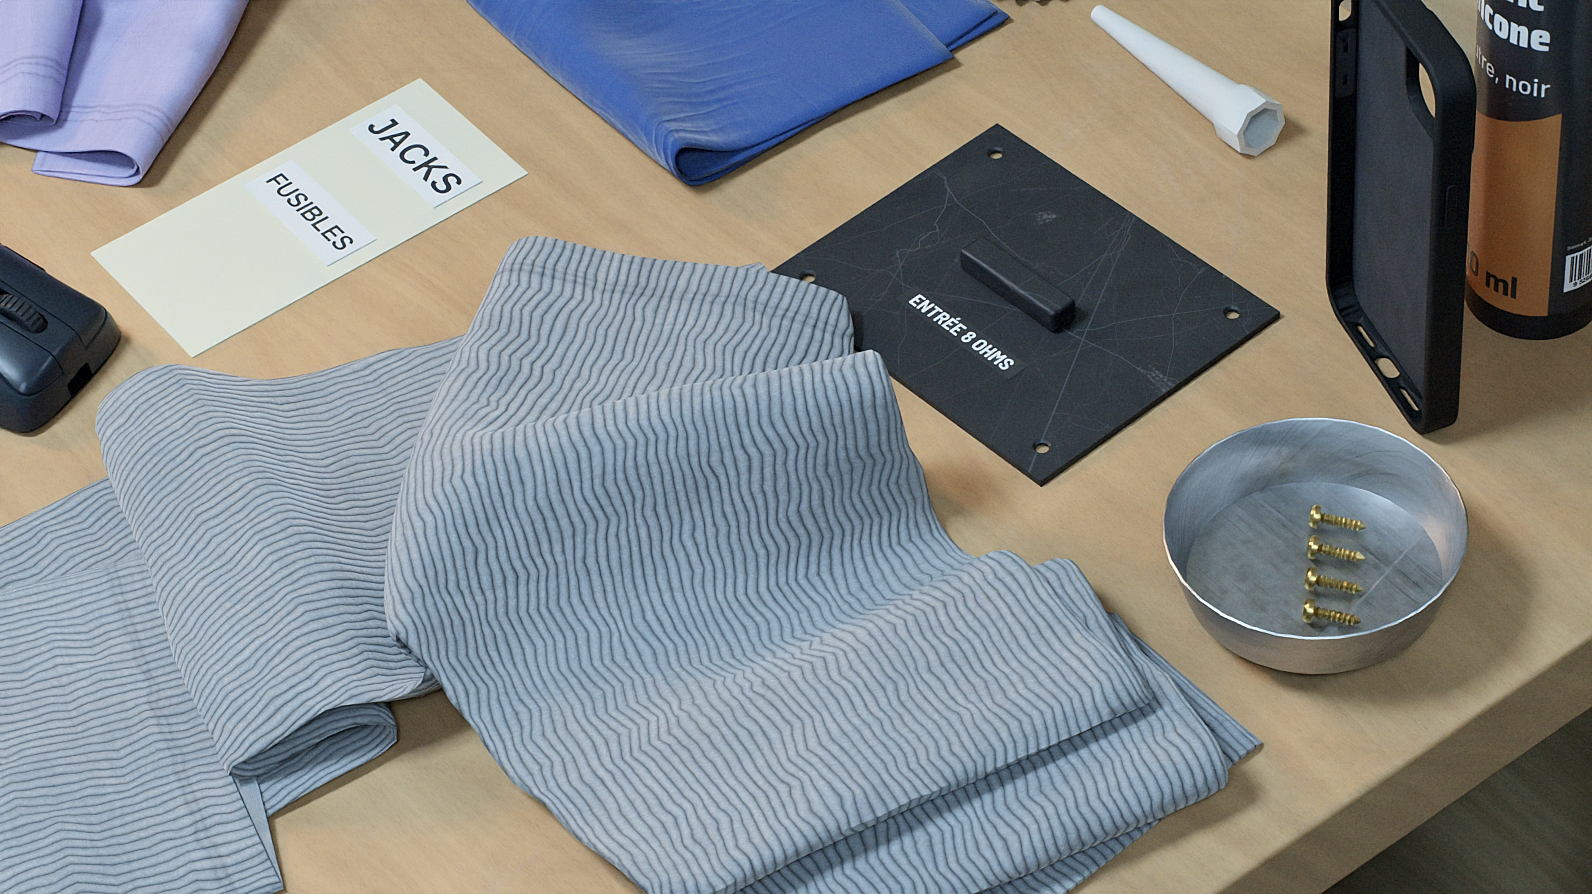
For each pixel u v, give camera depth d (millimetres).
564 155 1562
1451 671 1344
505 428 1399
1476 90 1396
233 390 1457
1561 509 1390
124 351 1505
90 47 1622
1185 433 1430
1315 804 1309
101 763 1353
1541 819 1807
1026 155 1535
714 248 1518
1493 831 1848
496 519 1360
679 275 1475
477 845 1326
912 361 1463
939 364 1460
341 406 1468
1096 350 1459
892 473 1387
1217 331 1461
